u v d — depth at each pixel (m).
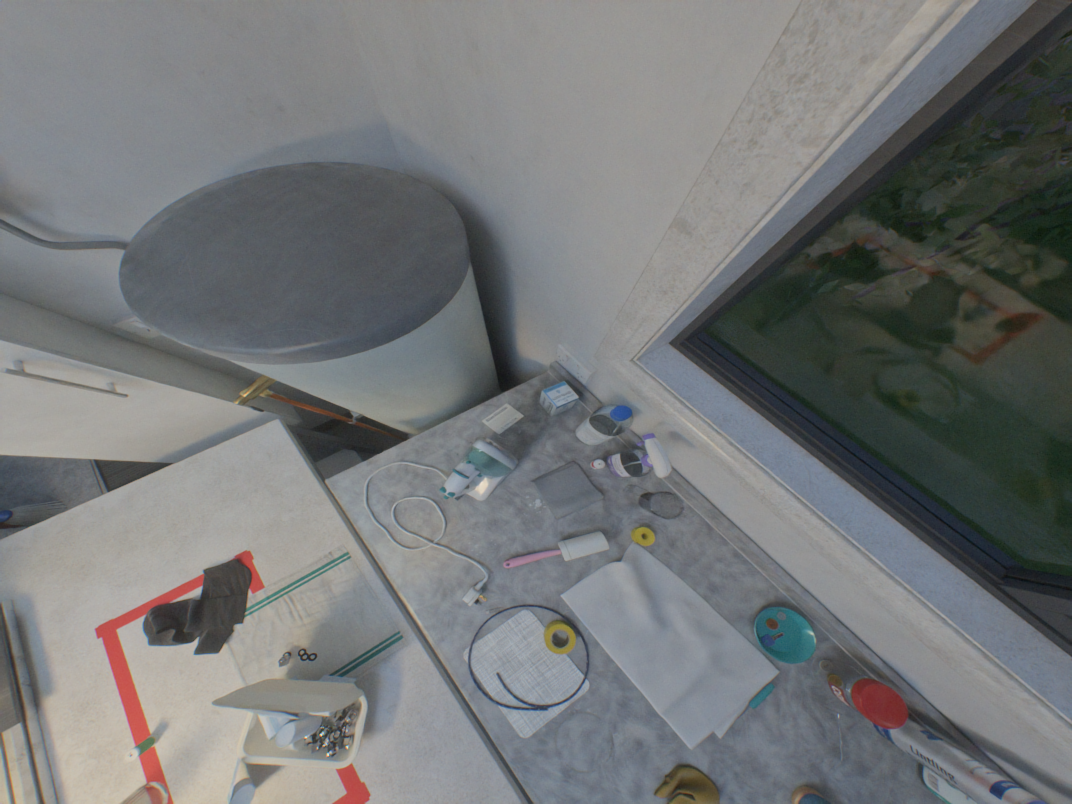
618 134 0.283
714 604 0.644
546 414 0.807
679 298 0.345
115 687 0.701
